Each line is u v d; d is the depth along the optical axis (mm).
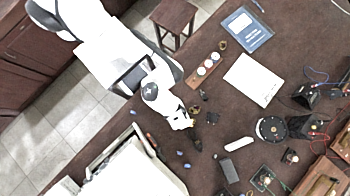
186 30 1974
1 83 1426
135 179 664
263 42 949
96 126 1832
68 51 1745
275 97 904
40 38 1424
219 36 984
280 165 843
